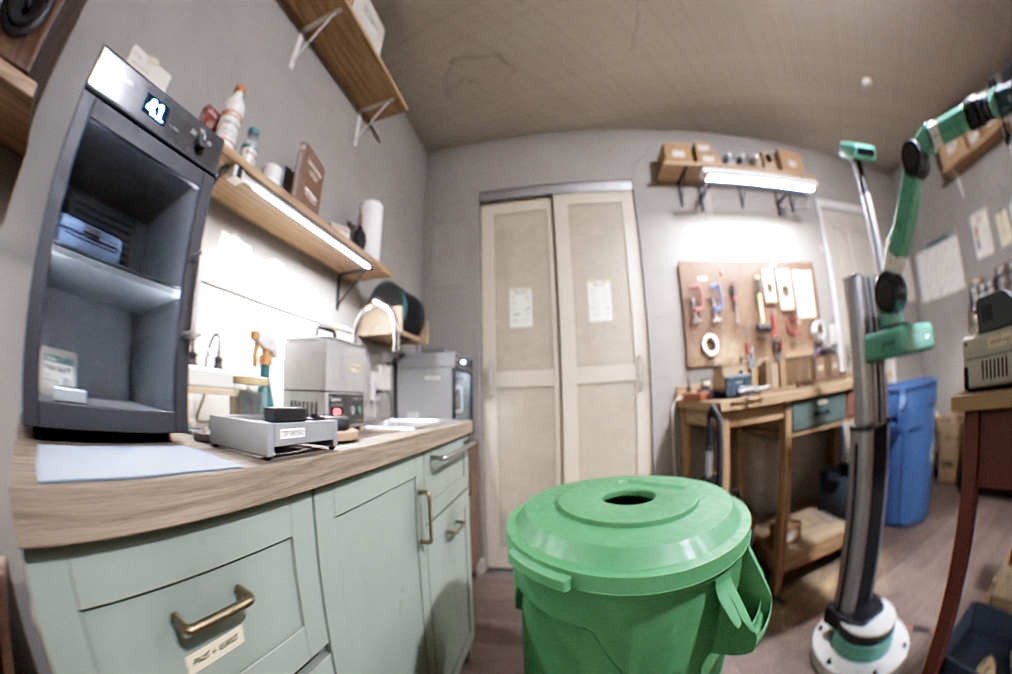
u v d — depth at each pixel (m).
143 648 0.114
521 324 2.177
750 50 1.290
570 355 2.060
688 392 1.766
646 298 1.999
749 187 1.943
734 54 1.356
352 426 0.807
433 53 1.557
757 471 1.734
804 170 1.861
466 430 1.204
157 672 0.118
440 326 2.204
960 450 0.736
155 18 0.332
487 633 1.356
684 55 1.469
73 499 0.081
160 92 0.250
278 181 0.757
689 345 1.894
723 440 1.281
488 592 1.736
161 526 0.167
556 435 2.053
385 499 0.646
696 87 1.670
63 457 0.102
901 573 0.638
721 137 2.018
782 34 1.101
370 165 1.573
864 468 0.666
